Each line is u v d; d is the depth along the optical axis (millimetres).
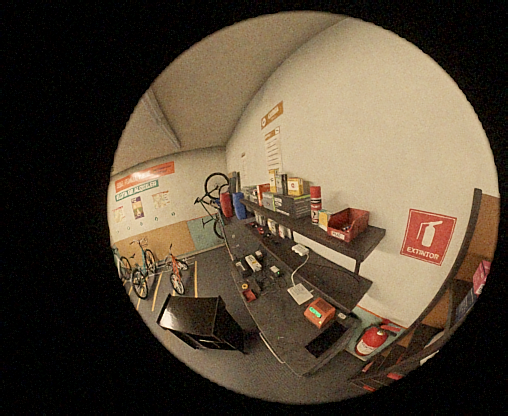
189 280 1931
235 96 1085
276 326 705
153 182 1895
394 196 447
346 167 593
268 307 882
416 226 388
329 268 741
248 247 1744
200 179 2875
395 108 331
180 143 1822
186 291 1611
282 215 780
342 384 429
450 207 267
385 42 169
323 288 592
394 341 423
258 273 1312
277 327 697
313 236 519
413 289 401
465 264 200
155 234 2046
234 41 295
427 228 351
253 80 875
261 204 1042
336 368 666
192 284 1847
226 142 2902
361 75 361
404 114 314
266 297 990
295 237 1104
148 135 839
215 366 490
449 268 265
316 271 727
